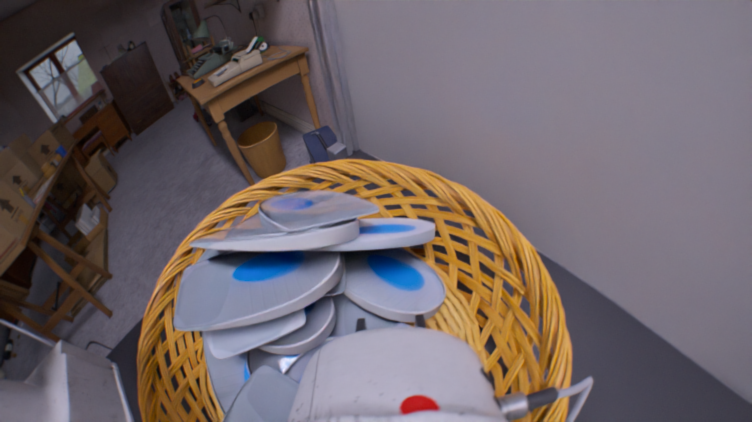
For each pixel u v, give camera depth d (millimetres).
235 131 2070
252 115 2206
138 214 1563
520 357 141
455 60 174
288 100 1743
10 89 977
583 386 69
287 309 126
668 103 77
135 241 1380
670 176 96
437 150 255
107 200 1807
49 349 772
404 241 165
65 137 1115
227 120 2258
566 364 109
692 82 59
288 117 1890
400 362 76
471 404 60
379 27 197
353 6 195
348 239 149
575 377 151
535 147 174
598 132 127
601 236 166
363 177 228
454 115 212
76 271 908
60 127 1057
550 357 122
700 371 103
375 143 321
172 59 2859
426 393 63
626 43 78
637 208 128
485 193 244
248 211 231
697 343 107
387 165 219
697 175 78
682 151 82
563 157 160
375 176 225
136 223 1499
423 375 70
